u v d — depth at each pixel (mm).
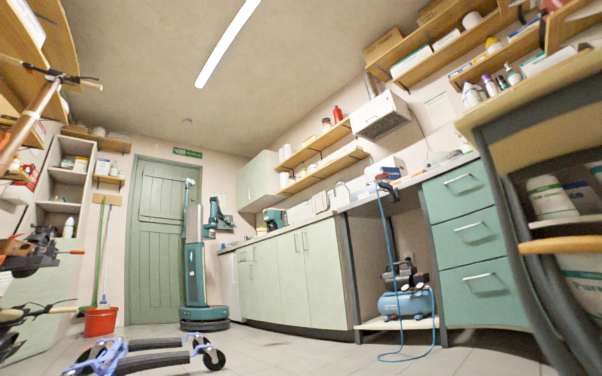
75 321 1991
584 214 895
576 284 776
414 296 1302
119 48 1794
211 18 1736
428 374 785
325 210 2661
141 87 2284
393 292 1437
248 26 1872
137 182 2856
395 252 1919
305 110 3076
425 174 1247
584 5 839
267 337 1905
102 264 2292
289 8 1752
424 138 1900
